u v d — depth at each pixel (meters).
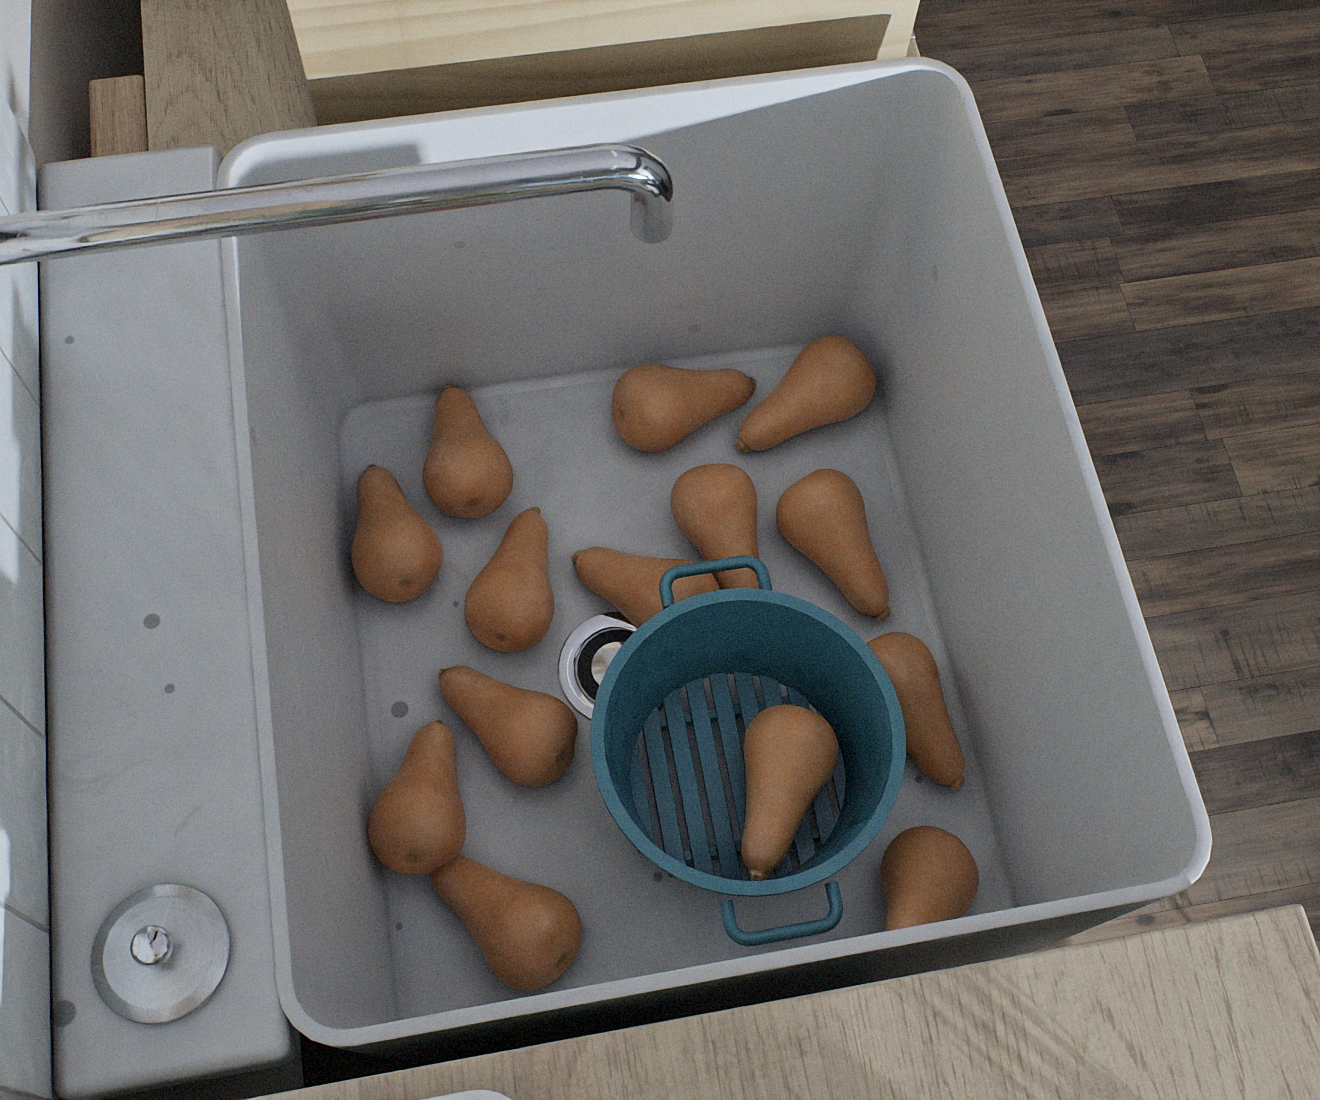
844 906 1.117
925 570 1.224
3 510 0.811
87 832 0.808
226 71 1.092
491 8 0.995
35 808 0.792
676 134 1.059
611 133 1.047
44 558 0.892
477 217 1.095
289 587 0.950
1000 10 2.196
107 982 0.771
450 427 1.211
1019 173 2.079
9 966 0.721
